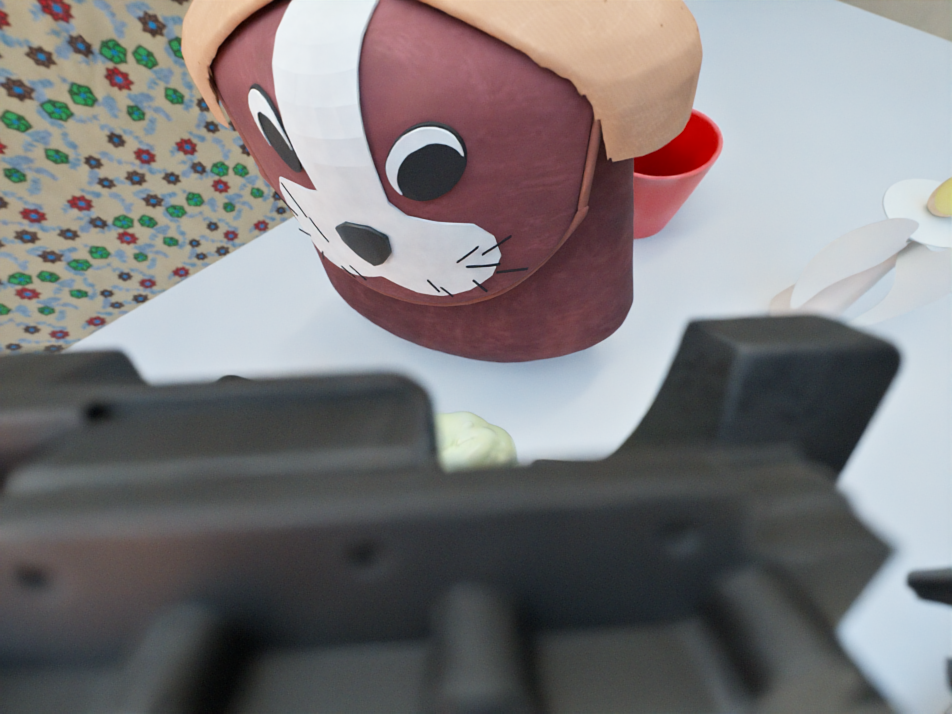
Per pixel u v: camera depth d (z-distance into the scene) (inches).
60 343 17.53
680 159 14.89
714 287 14.65
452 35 4.63
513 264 7.39
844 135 16.90
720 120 18.30
